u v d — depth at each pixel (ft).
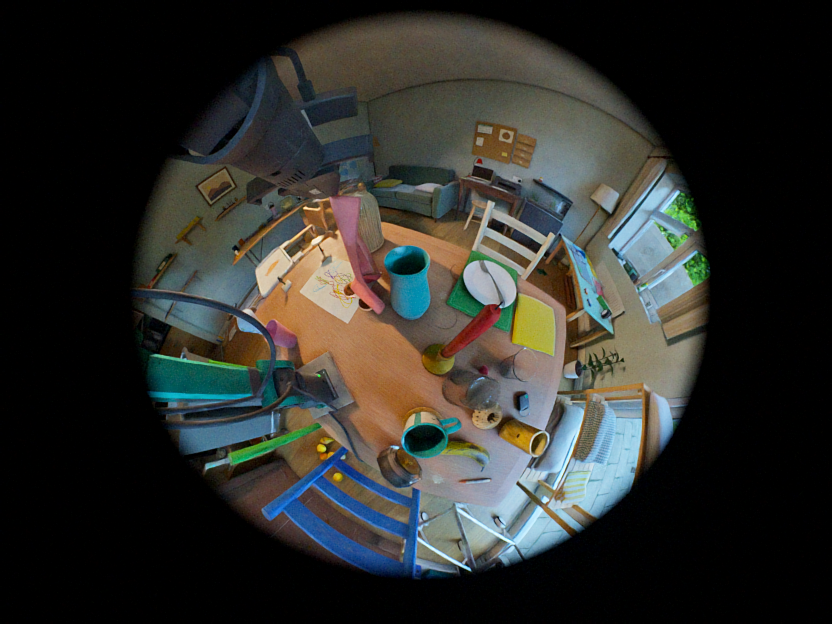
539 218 4.346
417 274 0.758
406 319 1.283
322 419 0.713
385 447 0.646
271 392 0.360
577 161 1.692
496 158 4.002
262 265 1.822
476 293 1.369
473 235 6.135
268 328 0.851
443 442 0.520
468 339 0.402
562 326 1.179
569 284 4.612
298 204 4.137
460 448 0.577
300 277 1.569
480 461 0.490
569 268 5.339
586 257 3.297
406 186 6.635
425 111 3.098
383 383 0.970
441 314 1.312
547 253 5.937
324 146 0.202
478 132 3.267
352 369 1.015
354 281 1.414
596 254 3.095
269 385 0.376
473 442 0.659
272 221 3.566
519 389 0.882
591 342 2.448
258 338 3.100
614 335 1.534
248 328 0.651
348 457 1.628
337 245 1.904
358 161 6.156
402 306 1.028
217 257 1.910
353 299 1.386
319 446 1.555
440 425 0.592
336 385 0.883
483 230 2.287
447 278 1.540
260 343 3.013
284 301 1.350
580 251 3.253
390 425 0.770
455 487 0.388
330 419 0.729
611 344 1.545
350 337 1.171
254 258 3.906
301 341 1.100
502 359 1.059
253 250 3.695
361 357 1.079
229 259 2.549
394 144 5.458
